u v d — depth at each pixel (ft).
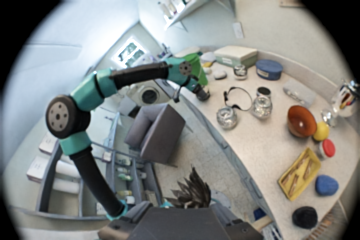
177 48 3.658
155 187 4.523
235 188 3.026
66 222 0.912
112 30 1.876
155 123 3.096
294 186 0.429
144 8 1.286
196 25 1.384
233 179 3.201
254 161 0.802
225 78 1.412
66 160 1.695
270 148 0.733
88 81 0.375
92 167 0.603
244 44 1.033
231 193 3.033
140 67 0.577
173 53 4.704
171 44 3.645
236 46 1.139
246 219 1.870
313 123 0.338
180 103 6.655
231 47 1.206
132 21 2.275
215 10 0.626
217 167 3.739
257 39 0.697
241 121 1.024
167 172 5.030
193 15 1.043
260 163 0.757
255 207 2.306
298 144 0.525
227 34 1.099
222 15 0.672
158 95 6.614
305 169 0.405
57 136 0.315
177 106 6.703
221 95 1.329
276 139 0.712
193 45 2.502
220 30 1.111
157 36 3.659
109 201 0.711
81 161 0.506
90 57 2.398
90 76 0.373
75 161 0.470
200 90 1.197
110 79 0.471
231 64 1.336
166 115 3.283
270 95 0.794
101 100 0.542
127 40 3.723
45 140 1.009
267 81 0.917
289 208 0.398
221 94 1.336
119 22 1.630
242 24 0.621
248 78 1.136
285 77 0.716
